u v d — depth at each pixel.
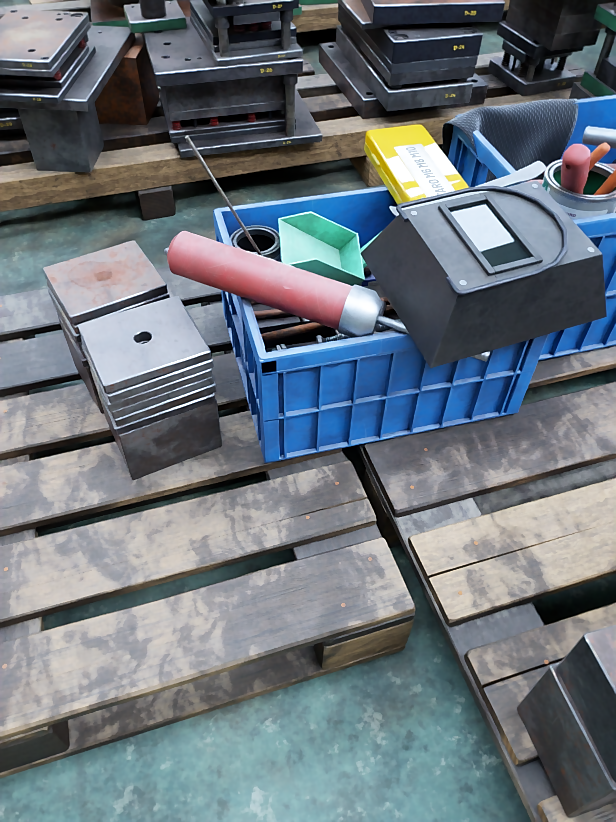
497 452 0.954
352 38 1.710
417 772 0.802
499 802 0.782
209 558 0.837
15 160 1.510
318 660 0.869
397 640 0.861
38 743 0.747
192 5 1.464
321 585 0.815
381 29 1.480
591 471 1.079
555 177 0.958
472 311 0.738
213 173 1.545
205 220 1.569
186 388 0.837
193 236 0.825
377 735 0.829
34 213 1.579
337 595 0.806
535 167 0.937
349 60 1.721
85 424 0.978
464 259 0.743
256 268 0.803
